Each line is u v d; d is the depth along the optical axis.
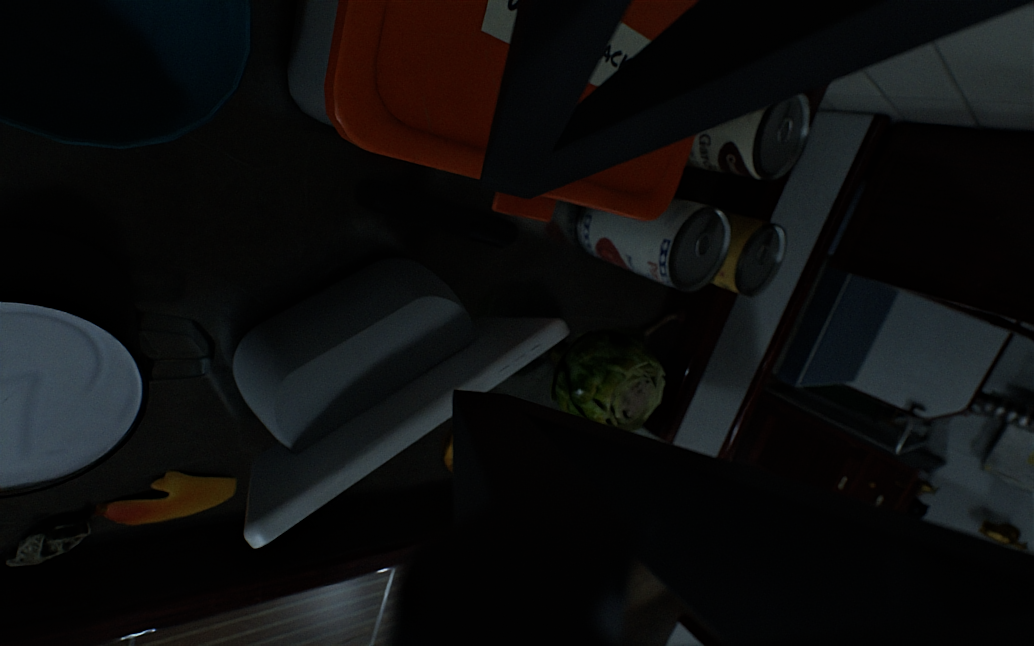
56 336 0.189
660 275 0.424
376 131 0.226
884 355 2.287
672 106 0.068
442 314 0.324
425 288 0.328
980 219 0.583
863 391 2.337
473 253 0.422
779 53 0.058
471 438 0.056
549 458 0.052
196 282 0.311
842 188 0.667
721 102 0.067
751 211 0.591
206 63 0.254
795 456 3.014
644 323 0.602
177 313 0.311
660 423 0.661
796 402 2.654
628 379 0.440
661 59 0.069
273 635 1.636
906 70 0.506
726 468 0.059
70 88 0.236
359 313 0.316
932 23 0.052
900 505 2.617
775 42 0.057
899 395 2.235
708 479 0.055
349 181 0.341
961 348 2.092
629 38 0.290
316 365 0.293
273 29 0.285
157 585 0.341
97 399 0.205
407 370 0.323
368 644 1.927
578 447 0.069
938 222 0.611
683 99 0.067
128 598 0.327
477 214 0.392
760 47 0.059
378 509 0.469
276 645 1.660
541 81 0.065
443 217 0.370
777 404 3.113
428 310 0.320
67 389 0.197
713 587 0.053
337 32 0.210
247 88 0.288
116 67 0.248
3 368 0.183
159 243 0.292
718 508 0.054
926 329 2.182
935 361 2.151
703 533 0.055
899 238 0.639
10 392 0.187
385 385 0.317
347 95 0.213
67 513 0.318
